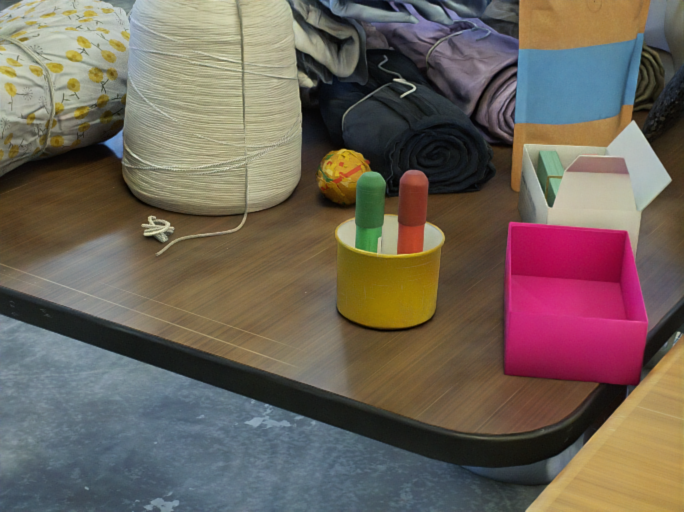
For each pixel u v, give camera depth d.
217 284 1.078
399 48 1.625
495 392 0.933
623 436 0.825
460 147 1.269
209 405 2.413
